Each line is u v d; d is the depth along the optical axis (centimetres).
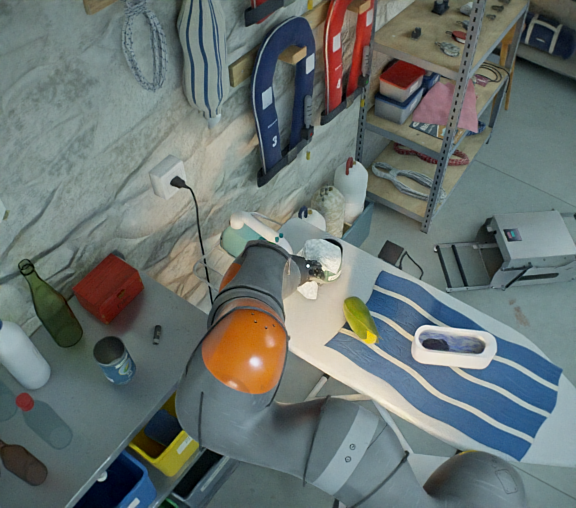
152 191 151.3
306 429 75.3
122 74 121.1
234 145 175.7
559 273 250.1
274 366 76.1
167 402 170.6
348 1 177.8
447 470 77.2
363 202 251.9
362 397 187.9
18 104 100.9
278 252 113.0
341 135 245.0
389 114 248.1
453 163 292.0
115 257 138.6
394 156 298.8
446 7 235.0
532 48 362.9
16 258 119.1
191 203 170.5
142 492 139.8
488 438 124.2
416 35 217.2
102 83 117.4
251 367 74.5
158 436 157.7
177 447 145.6
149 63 126.7
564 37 342.7
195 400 76.7
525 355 137.5
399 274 154.2
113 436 117.7
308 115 187.2
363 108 246.1
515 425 125.9
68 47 104.6
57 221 125.4
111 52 115.0
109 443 116.6
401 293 150.2
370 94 251.3
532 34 351.4
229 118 166.2
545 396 130.0
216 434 77.5
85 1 100.5
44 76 103.1
